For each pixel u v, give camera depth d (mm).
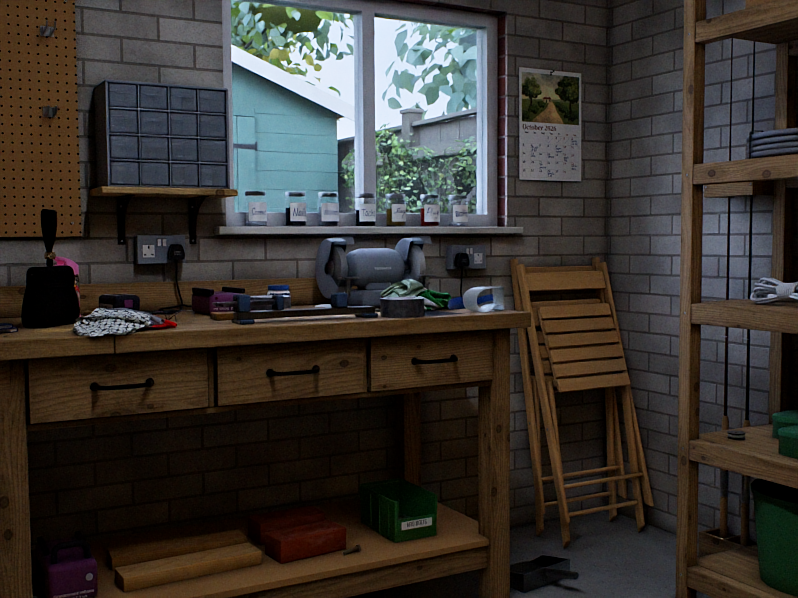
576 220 3630
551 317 3408
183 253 2807
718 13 3182
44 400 2093
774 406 2964
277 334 2320
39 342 2048
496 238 3450
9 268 2641
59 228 2679
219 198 2927
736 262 3155
